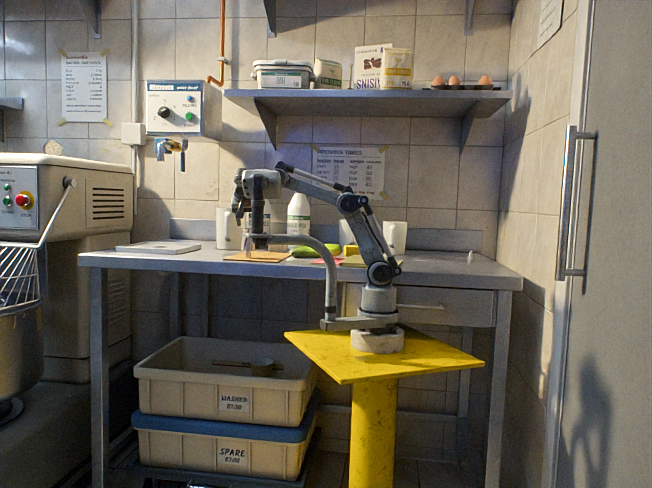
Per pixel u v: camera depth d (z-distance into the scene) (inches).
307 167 80.27
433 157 77.48
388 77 65.32
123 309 81.01
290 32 78.75
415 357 48.65
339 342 52.89
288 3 78.39
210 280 84.16
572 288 45.17
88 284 71.25
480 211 77.24
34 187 61.16
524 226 61.72
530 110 61.39
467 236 76.99
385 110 72.22
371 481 51.04
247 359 78.22
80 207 67.94
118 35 82.57
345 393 82.72
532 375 55.59
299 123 79.81
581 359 42.21
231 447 64.45
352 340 51.19
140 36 82.08
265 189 46.88
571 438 43.62
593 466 38.89
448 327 79.49
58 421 63.57
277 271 56.05
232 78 80.63
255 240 45.40
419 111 72.10
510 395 64.73
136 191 83.53
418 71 76.65
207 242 79.20
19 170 61.23
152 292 85.75
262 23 79.22
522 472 57.74
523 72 65.65
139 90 82.92
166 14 81.18
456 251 77.42
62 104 84.68
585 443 40.60
